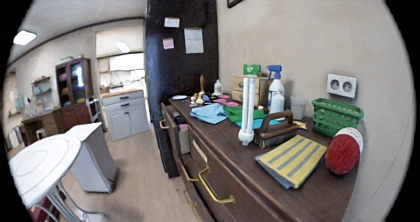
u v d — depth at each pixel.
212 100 0.807
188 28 0.890
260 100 0.596
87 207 0.594
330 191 0.123
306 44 0.408
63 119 1.385
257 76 0.636
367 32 0.145
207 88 1.103
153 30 0.781
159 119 0.983
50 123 1.129
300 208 0.119
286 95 0.569
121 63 4.687
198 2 0.850
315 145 0.239
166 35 0.835
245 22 0.701
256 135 0.320
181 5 0.803
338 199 0.102
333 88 0.331
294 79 0.511
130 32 2.598
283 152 0.237
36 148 0.247
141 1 1.377
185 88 1.017
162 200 0.894
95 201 0.694
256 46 0.679
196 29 0.919
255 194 0.180
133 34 2.801
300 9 0.365
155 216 0.729
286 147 0.253
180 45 0.905
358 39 0.193
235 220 0.247
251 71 0.655
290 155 0.223
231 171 0.243
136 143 1.810
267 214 0.146
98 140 0.899
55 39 1.072
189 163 0.588
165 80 0.929
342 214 0.074
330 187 0.131
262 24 0.591
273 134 0.280
